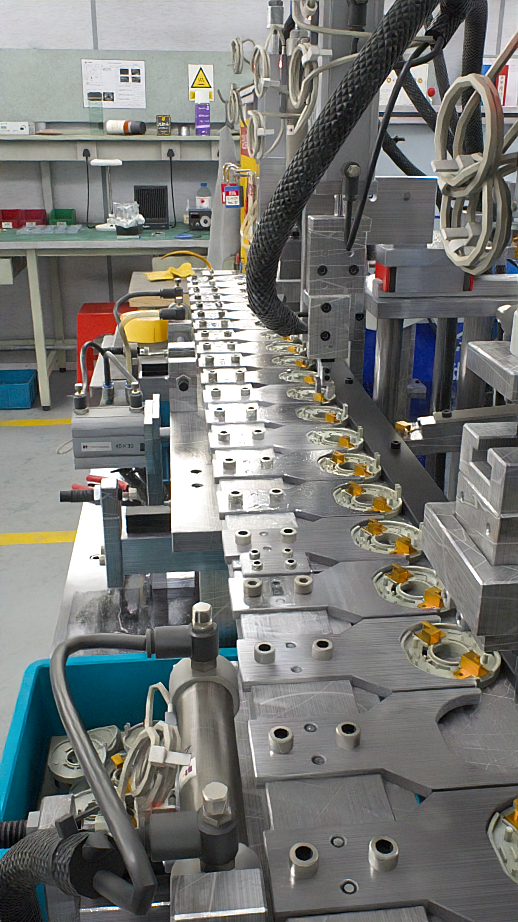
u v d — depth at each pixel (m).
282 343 0.815
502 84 3.971
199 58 4.013
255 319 0.912
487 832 0.248
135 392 0.819
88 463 0.816
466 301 0.577
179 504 0.567
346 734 0.279
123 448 0.814
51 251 3.638
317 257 0.521
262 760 0.274
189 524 0.539
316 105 0.482
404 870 0.234
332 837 0.245
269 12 0.861
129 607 0.841
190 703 0.313
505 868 0.236
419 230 0.544
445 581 0.264
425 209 0.540
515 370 0.223
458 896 0.226
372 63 0.371
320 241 0.517
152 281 2.522
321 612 0.361
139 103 4.057
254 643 0.337
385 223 0.540
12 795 0.513
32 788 0.579
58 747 0.588
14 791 0.519
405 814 0.260
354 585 0.380
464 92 0.580
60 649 0.312
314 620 0.356
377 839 0.238
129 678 0.632
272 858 0.238
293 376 0.708
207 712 0.306
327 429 0.583
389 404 0.638
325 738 0.284
